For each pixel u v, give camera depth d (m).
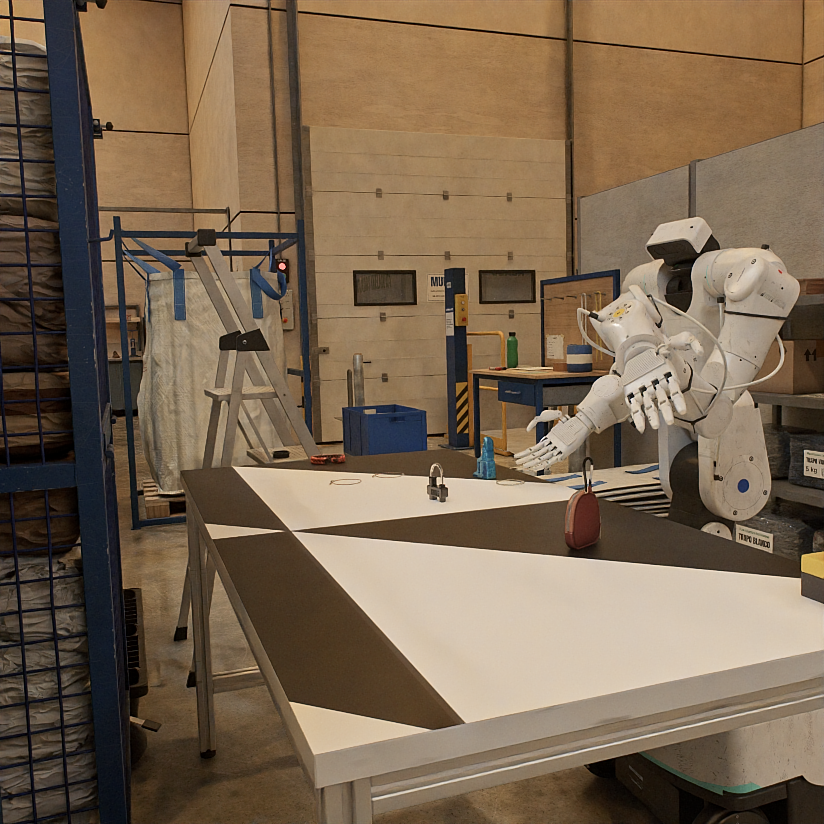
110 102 12.521
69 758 1.310
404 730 0.718
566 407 9.468
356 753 0.694
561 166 9.199
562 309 5.023
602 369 4.641
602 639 0.914
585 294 4.690
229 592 1.214
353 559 1.269
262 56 8.105
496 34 8.917
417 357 8.802
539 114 9.166
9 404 1.260
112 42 12.463
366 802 0.712
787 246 3.654
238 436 5.181
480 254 8.954
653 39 9.580
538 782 2.054
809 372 3.192
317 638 0.942
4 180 1.240
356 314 8.537
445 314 8.021
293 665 0.867
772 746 1.597
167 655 2.952
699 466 1.742
